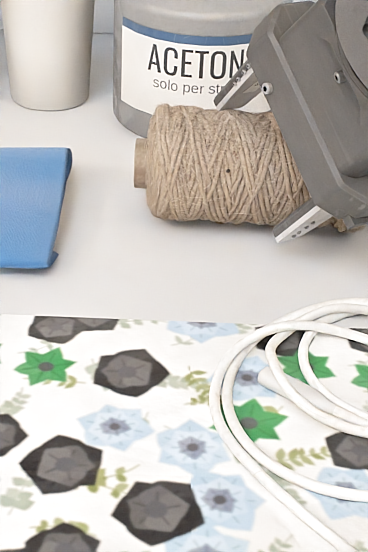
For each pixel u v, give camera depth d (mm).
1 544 448
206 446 503
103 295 604
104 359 555
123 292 608
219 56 722
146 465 491
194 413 522
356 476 490
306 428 516
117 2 746
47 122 786
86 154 747
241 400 532
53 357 554
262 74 584
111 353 559
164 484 481
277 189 631
